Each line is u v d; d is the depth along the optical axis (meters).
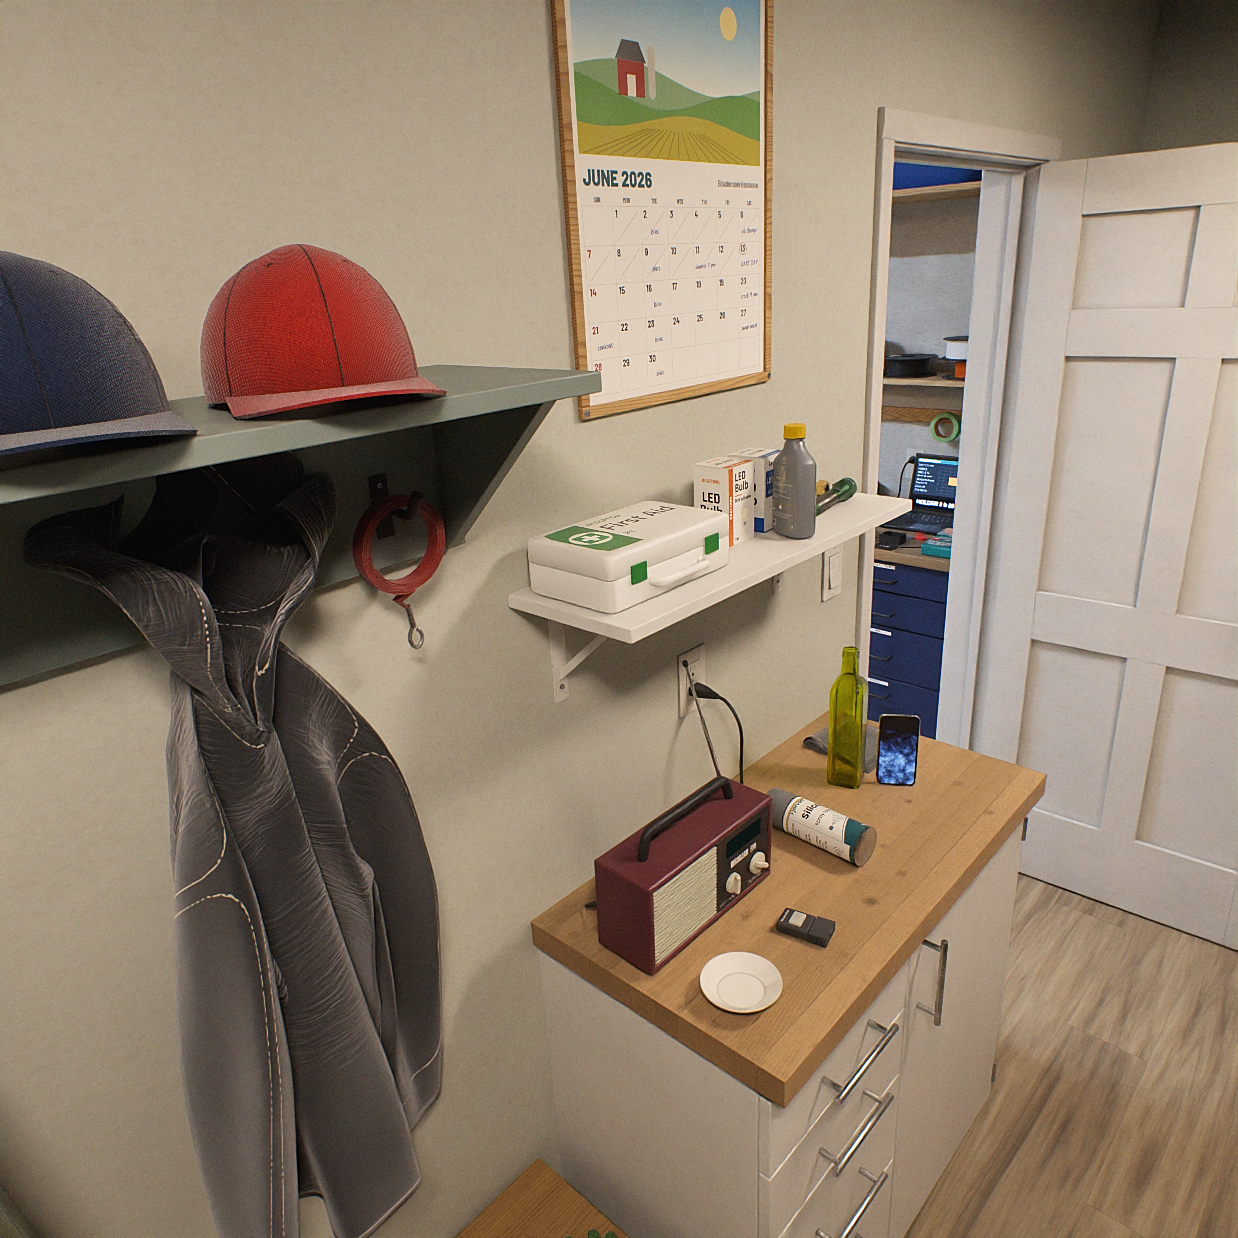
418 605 1.084
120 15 0.739
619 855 1.249
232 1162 0.902
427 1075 1.213
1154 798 2.461
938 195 2.883
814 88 1.452
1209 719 2.311
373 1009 1.075
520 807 1.290
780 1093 1.078
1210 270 2.015
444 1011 1.261
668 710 1.509
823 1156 1.264
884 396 3.493
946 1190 1.858
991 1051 1.887
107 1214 0.949
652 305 1.270
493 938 1.305
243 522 0.882
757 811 1.345
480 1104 1.360
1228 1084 2.055
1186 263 2.051
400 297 0.981
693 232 1.302
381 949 1.044
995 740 2.699
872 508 1.488
